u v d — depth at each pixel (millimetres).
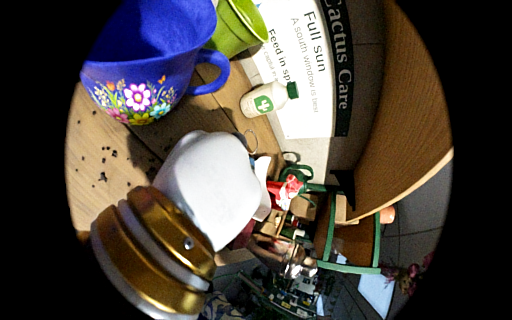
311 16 70
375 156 145
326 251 304
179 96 58
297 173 377
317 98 201
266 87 160
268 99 165
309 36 103
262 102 174
